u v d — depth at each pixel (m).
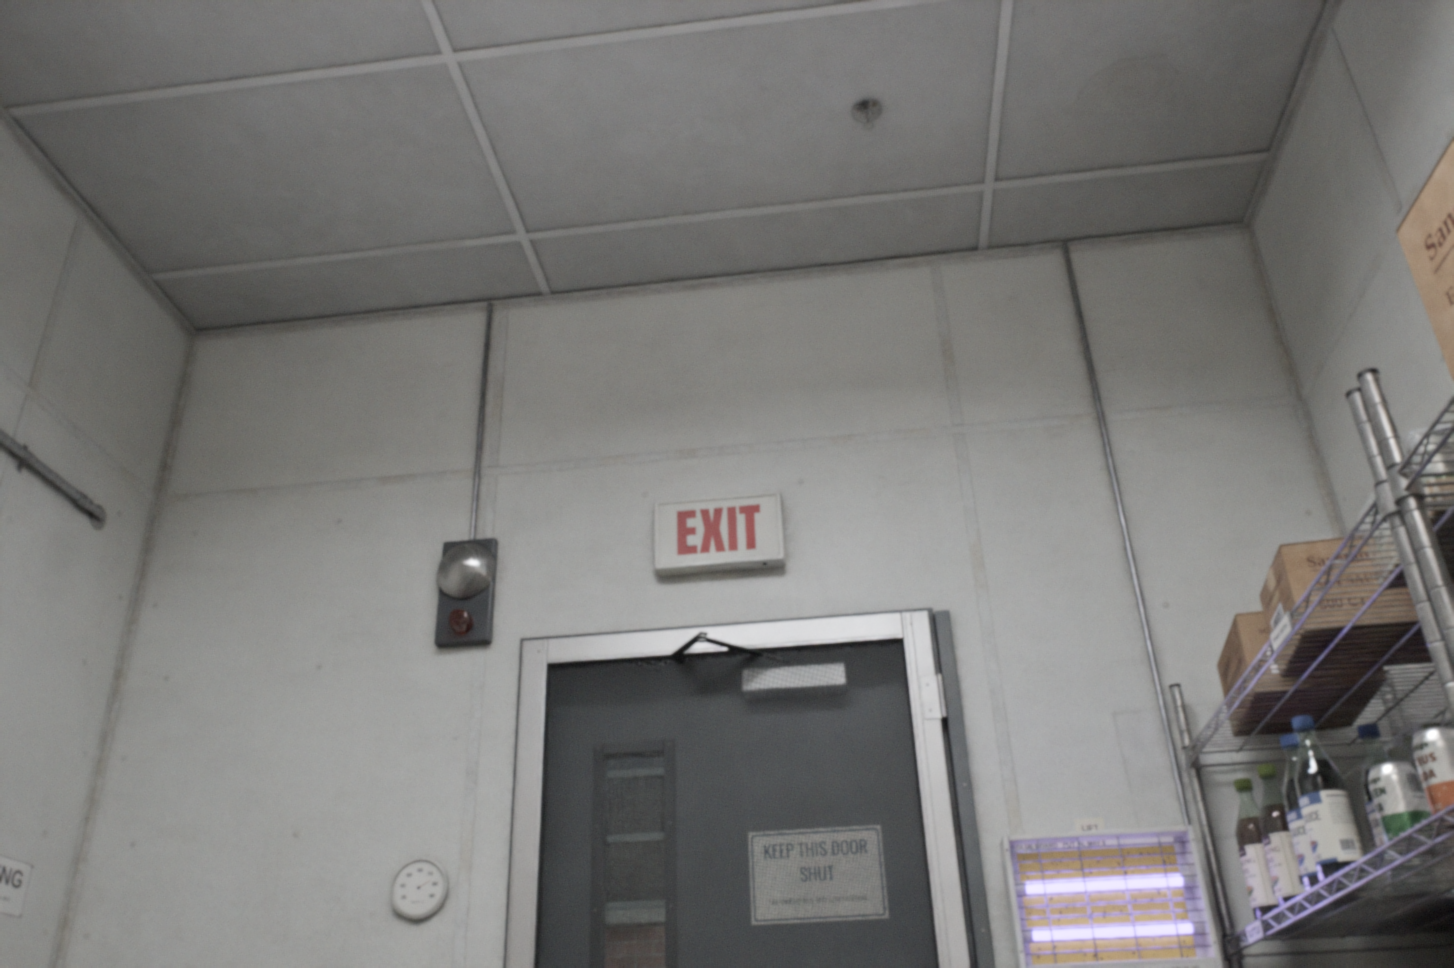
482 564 3.000
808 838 2.626
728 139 2.931
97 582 3.003
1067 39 2.694
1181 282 3.206
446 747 2.855
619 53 2.691
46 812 2.743
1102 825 2.536
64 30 2.594
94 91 2.744
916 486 3.021
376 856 2.753
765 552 2.938
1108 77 2.794
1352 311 2.664
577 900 2.729
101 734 2.962
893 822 2.721
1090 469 2.982
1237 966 2.369
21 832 2.657
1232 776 2.597
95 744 2.940
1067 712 2.707
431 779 2.822
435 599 3.044
